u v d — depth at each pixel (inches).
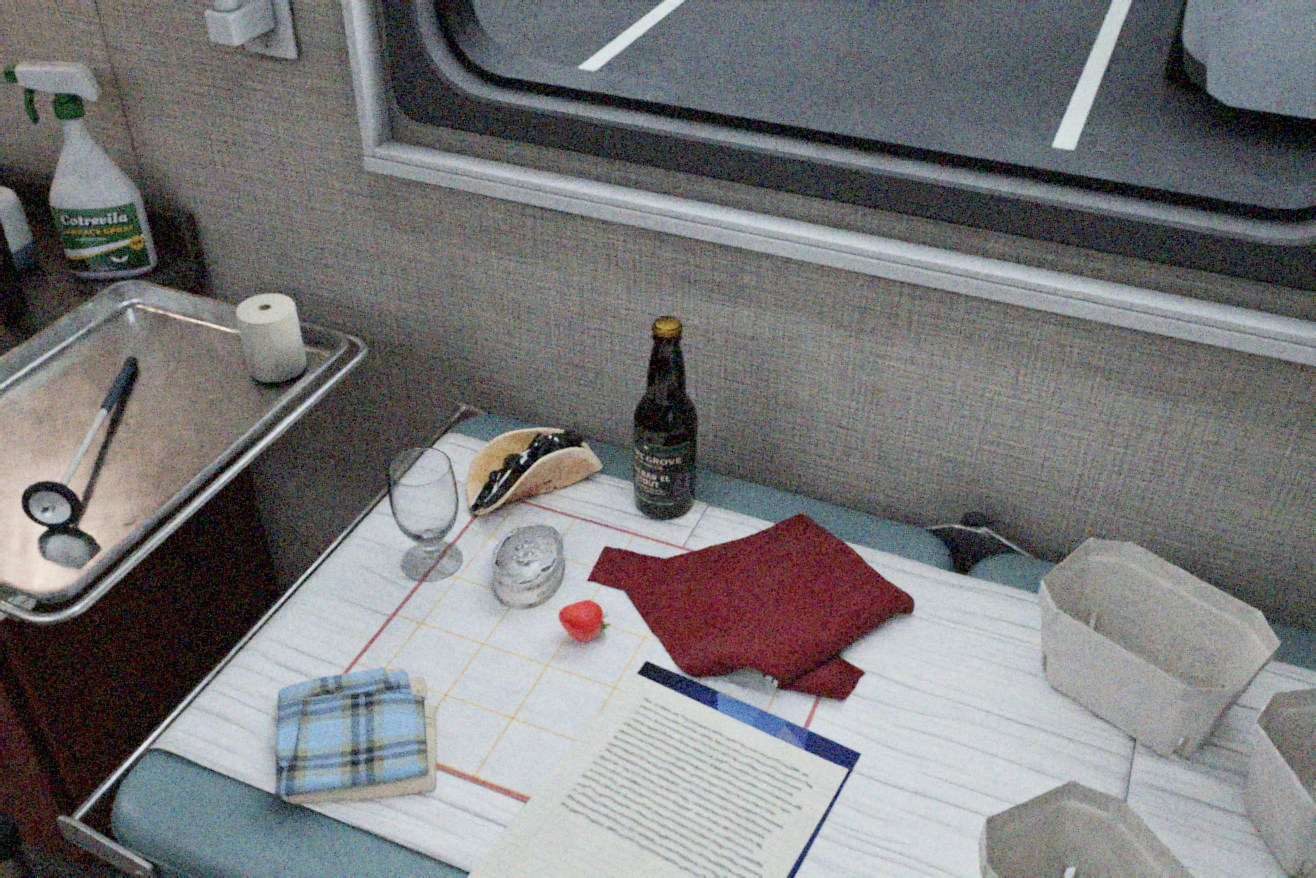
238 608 75.80
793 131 48.98
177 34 57.14
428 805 41.00
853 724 43.76
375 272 60.55
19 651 60.12
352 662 45.91
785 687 44.76
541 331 58.43
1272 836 39.21
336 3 52.72
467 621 47.60
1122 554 45.44
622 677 45.39
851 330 51.63
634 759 42.40
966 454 52.80
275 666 45.75
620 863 39.23
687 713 44.01
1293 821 37.58
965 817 40.72
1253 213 43.78
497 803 41.07
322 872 39.16
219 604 73.94
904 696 44.88
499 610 48.08
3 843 48.62
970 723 43.82
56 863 75.21
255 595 77.12
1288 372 45.25
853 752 42.77
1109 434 49.57
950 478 53.83
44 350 53.19
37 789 66.13
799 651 44.80
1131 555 45.20
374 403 65.90
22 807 68.39
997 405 50.86
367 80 52.66
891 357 51.60
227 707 44.18
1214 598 43.38
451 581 49.34
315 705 43.14
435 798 41.22
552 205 51.97
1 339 57.75
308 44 54.50
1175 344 46.37
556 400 60.53
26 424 49.53
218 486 45.84
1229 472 48.41
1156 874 35.37
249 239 62.74
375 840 40.06
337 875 39.07
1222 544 50.32
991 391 50.61
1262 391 46.04
